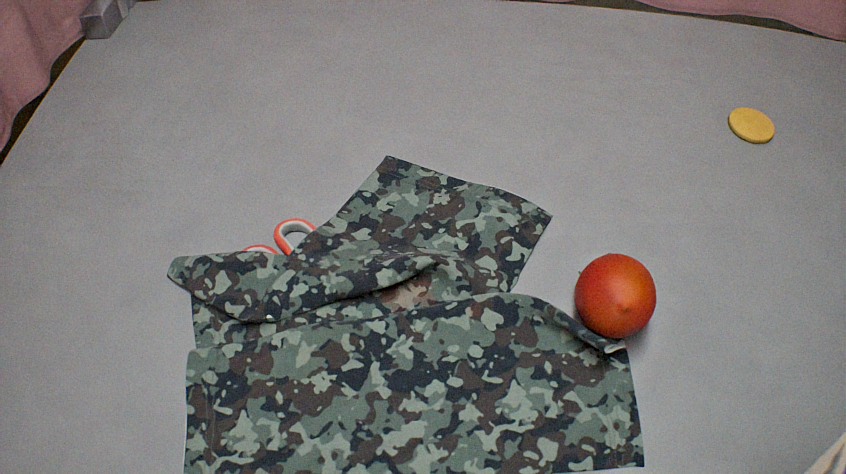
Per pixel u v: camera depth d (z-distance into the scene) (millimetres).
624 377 475
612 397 466
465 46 723
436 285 526
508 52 715
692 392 467
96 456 443
